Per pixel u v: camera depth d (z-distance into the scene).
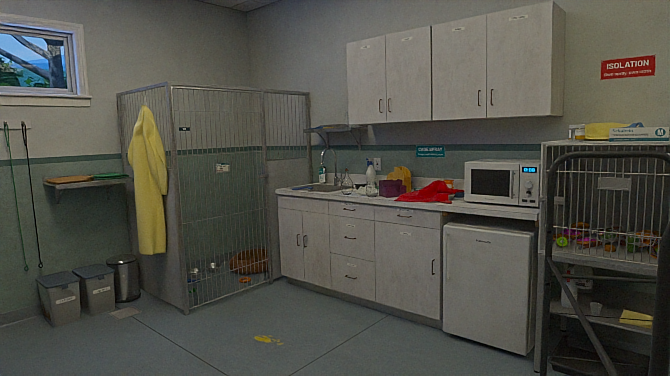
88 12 3.436
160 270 3.460
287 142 4.443
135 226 3.691
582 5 2.544
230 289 3.536
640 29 2.366
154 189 3.246
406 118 3.095
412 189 3.453
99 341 2.845
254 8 4.516
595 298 2.406
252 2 4.314
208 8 4.284
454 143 3.209
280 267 3.985
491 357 2.503
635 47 2.393
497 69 2.622
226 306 3.402
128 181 3.424
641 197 2.433
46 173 3.278
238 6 4.428
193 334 2.923
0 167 3.047
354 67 3.356
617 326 2.062
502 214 2.426
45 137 3.259
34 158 3.210
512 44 2.544
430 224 2.769
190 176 4.245
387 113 3.199
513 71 2.559
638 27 2.372
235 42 4.560
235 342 2.794
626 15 2.403
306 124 4.145
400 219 2.921
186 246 4.253
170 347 2.745
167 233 3.301
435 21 3.196
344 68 3.829
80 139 3.453
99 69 3.532
